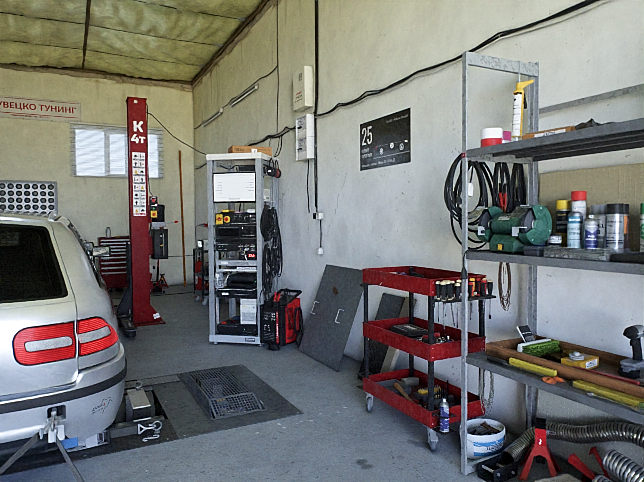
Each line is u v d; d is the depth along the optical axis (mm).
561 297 2689
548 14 2719
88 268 2681
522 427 2943
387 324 3509
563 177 2569
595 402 1895
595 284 2513
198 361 4642
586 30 2524
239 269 5257
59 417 2242
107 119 9503
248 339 5190
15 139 8823
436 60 3543
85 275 2606
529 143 2137
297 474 2560
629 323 2365
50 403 2284
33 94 8930
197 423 3207
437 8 3521
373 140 4286
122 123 9627
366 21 4346
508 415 3035
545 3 2734
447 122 3457
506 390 3045
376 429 3104
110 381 2508
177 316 6856
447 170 3468
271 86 6370
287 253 6036
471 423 2892
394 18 3979
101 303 2599
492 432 2795
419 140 3735
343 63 4720
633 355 2170
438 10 3512
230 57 7901
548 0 2717
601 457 2420
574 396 1974
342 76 4743
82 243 3400
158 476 2551
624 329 2155
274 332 4994
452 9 3386
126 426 3192
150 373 4286
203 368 4420
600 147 2351
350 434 3034
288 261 6014
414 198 3805
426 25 3631
